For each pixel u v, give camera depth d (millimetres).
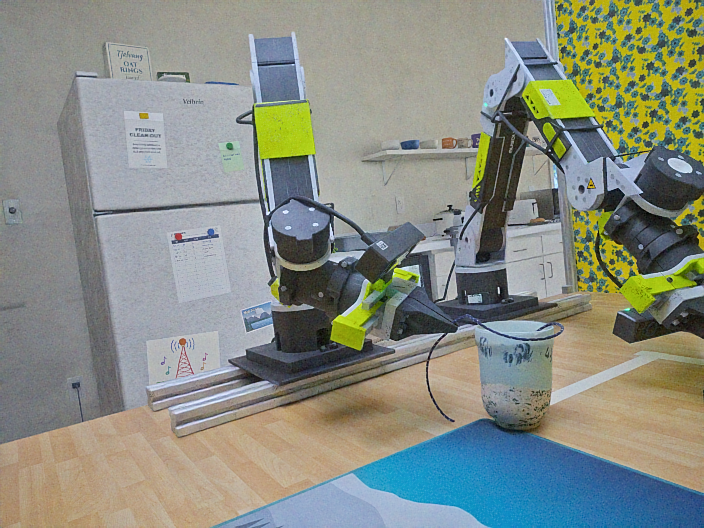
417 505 407
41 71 2507
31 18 2485
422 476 451
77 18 2592
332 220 607
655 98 1070
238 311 2197
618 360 713
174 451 574
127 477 522
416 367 788
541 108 717
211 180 2134
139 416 706
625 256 1167
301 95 676
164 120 2032
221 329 2156
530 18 4506
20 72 2460
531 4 4513
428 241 3186
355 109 3505
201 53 2933
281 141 660
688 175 558
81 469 554
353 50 3497
